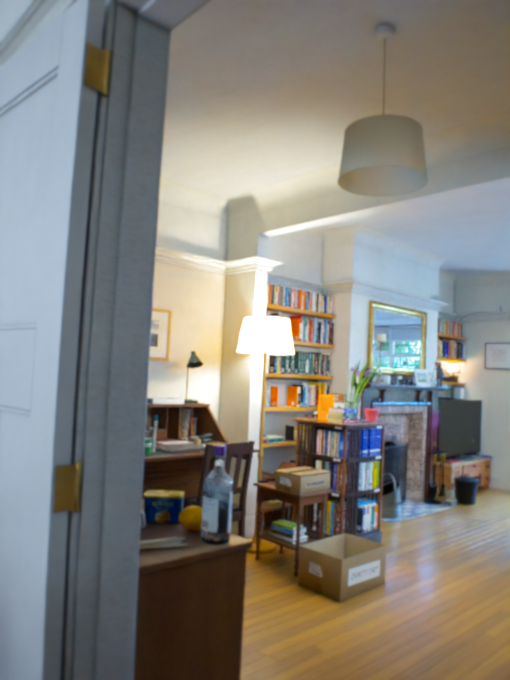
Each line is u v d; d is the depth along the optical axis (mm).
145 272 1164
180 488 3618
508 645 2558
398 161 1940
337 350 5151
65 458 1054
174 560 1370
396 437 5662
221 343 4509
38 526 1054
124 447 1125
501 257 5902
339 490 3869
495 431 6621
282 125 3044
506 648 2528
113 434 1109
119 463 1117
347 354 5060
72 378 1067
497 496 6099
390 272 5510
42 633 1018
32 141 1237
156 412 3981
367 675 2261
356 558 3124
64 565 1049
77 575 1068
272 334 3839
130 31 1155
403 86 2560
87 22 1088
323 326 5098
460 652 2482
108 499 1099
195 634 1425
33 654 1037
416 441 5784
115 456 1111
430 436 5842
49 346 1075
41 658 1015
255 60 2410
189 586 1415
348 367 5040
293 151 3396
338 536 3516
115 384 1113
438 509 5347
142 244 1159
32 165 1226
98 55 1102
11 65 1338
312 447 4065
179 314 4231
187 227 4289
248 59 2405
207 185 4100
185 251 4274
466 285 7044
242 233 4423
